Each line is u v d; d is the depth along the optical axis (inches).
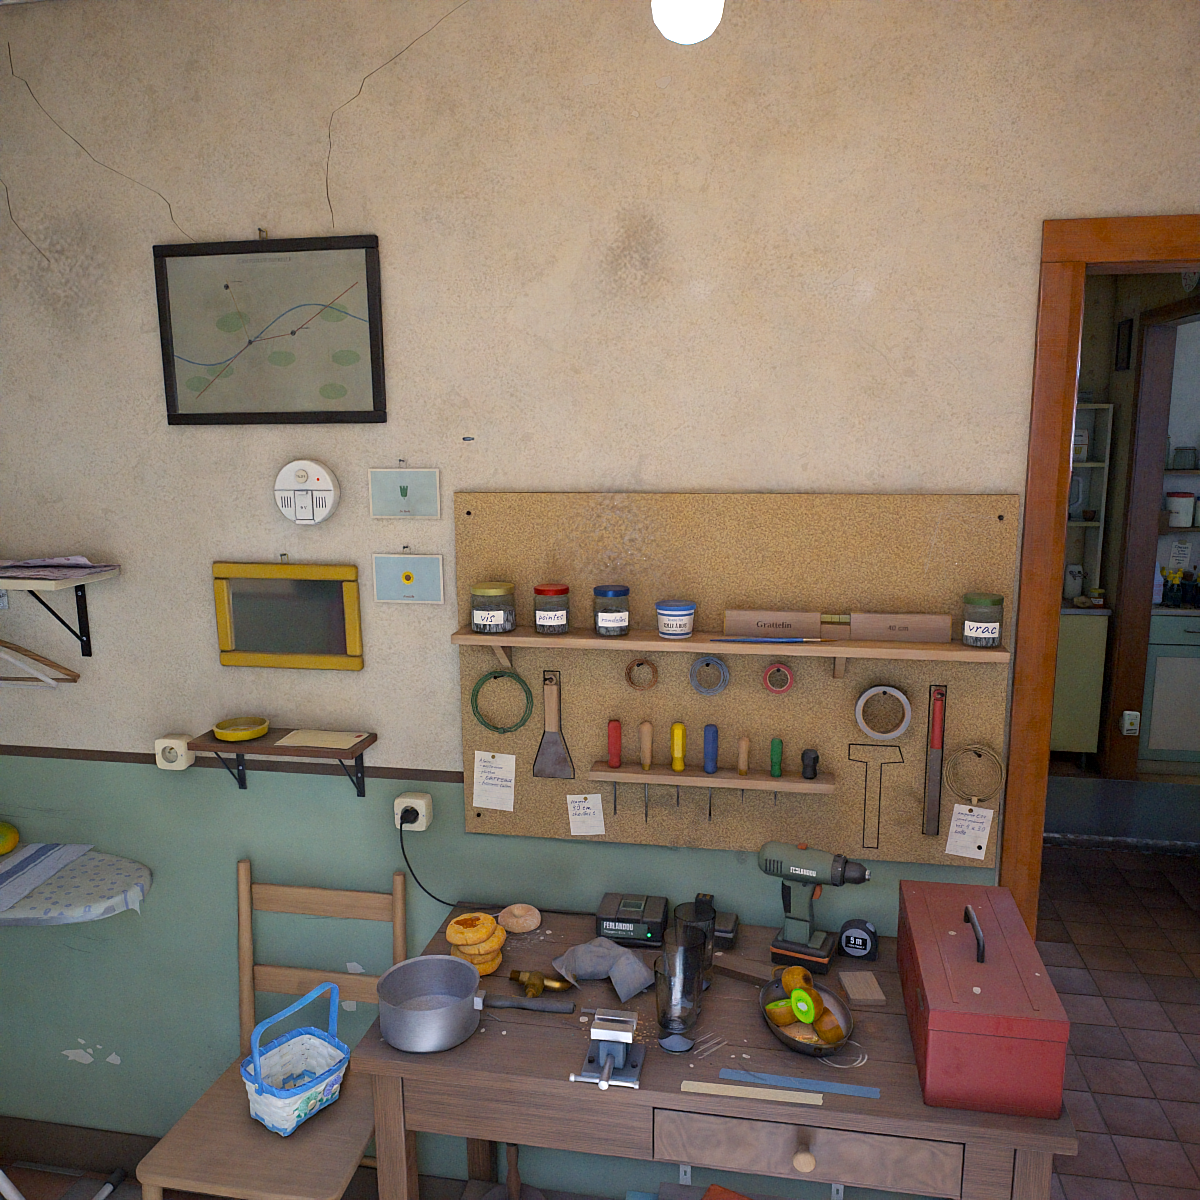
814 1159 57.88
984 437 69.28
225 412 79.12
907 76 66.08
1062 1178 94.05
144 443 81.20
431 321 74.99
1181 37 62.80
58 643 86.15
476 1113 63.14
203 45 74.38
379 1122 64.40
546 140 71.08
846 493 71.69
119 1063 93.23
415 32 71.39
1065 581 206.06
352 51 72.45
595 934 77.52
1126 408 192.56
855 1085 59.53
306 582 80.39
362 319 75.65
